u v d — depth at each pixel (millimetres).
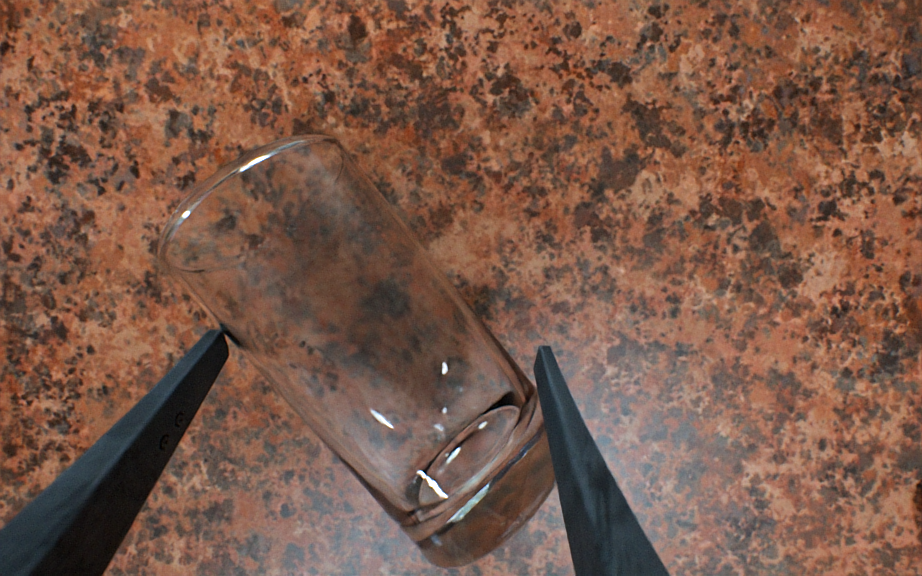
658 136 170
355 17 169
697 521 175
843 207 171
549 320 173
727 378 173
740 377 173
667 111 170
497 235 171
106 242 172
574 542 90
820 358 173
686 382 173
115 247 172
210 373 118
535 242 172
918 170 170
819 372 173
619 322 172
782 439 174
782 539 175
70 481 80
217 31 169
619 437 174
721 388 173
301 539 176
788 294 172
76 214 172
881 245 171
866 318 172
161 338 173
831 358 173
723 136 170
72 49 170
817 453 174
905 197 170
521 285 172
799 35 168
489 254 172
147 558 176
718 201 171
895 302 172
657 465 174
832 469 174
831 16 168
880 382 173
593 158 170
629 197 171
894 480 174
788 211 171
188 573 177
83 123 171
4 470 175
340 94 170
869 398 173
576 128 170
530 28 169
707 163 170
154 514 176
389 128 170
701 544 175
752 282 172
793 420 173
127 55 170
